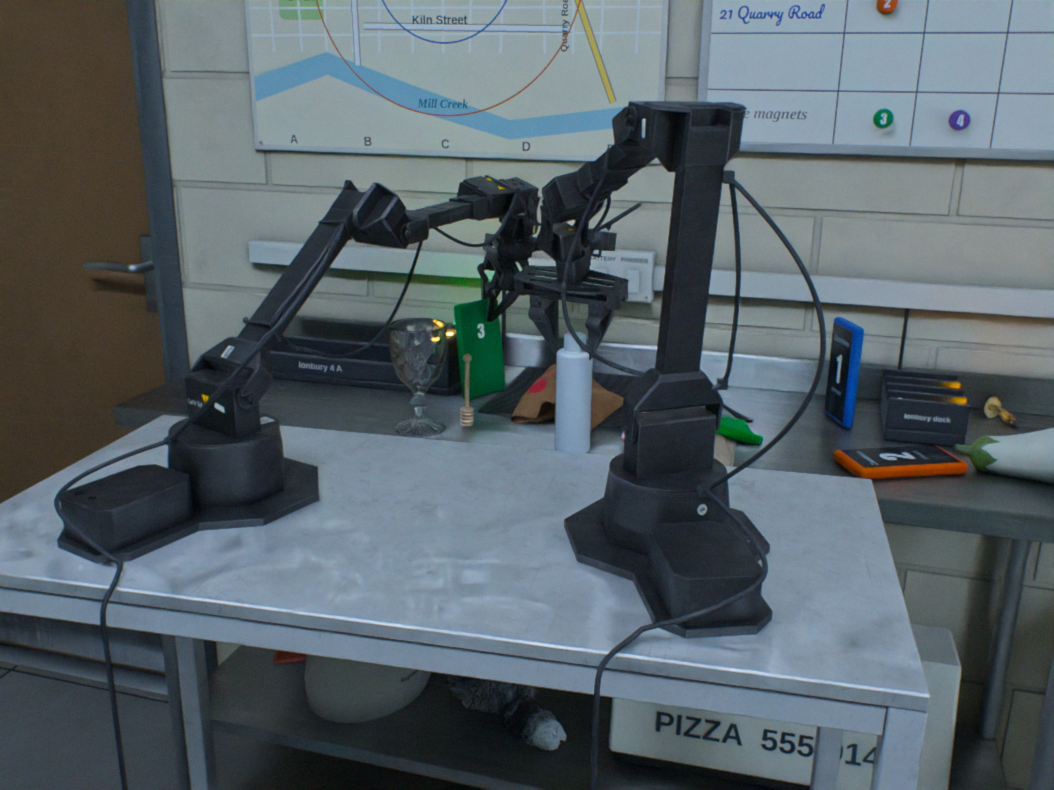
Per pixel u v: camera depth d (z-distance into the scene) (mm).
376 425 1492
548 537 1062
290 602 923
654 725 1600
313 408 1566
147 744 2176
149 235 2061
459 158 1744
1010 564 1620
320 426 1485
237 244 1921
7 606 984
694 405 1005
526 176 1720
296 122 1802
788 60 1535
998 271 1548
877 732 817
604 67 1620
